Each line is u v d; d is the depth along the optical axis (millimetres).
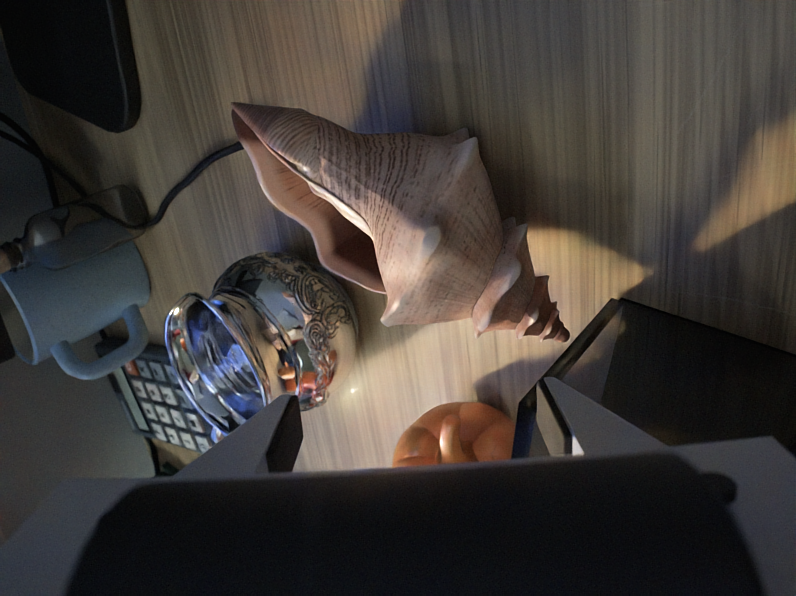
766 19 164
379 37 249
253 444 141
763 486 80
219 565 50
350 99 272
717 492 53
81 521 85
